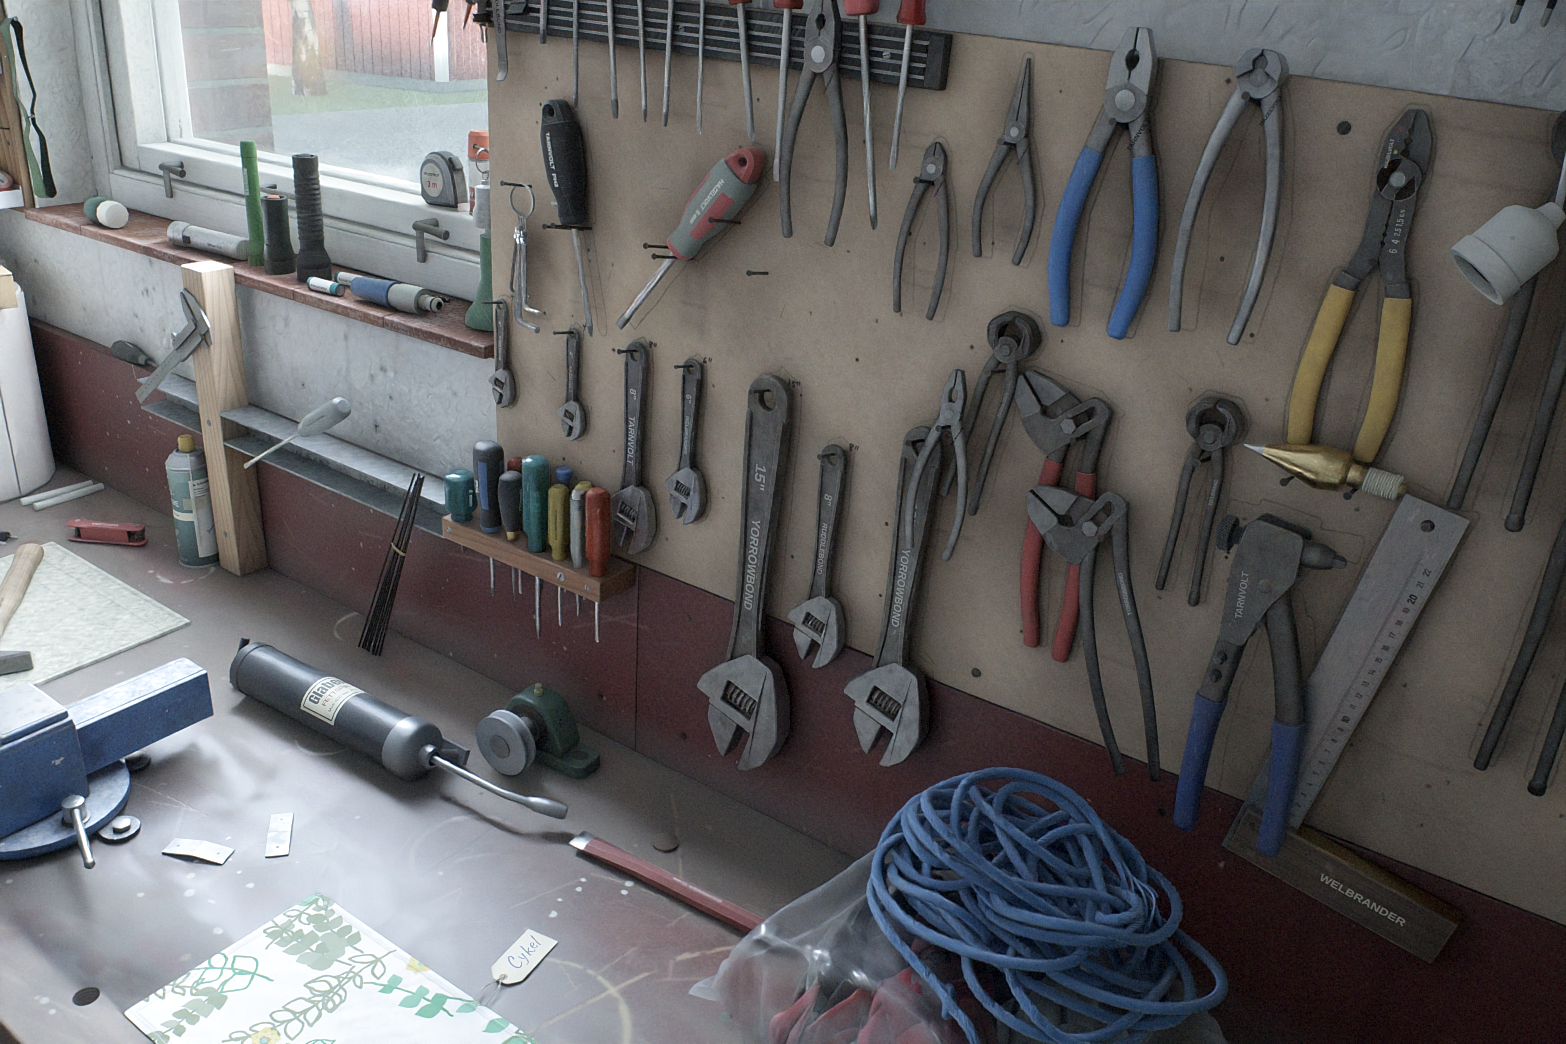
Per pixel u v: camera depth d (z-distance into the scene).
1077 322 0.847
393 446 1.376
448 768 1.160
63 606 1.436
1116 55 0.765
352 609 1.489
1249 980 0.928
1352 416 0.761
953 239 0.881
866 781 1.091
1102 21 0.795
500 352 1.182
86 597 1.459
